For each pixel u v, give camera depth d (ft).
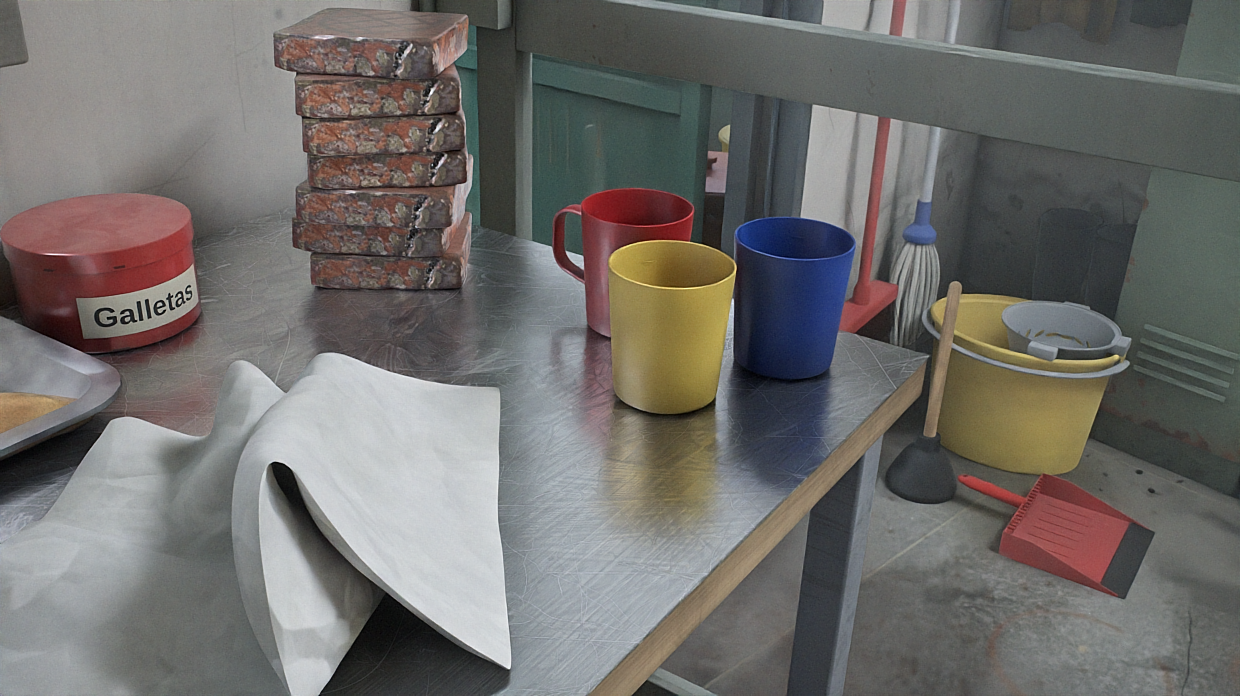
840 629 2.909
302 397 1.931
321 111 2.664
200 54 3.089
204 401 2.384
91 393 2.252
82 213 2.665
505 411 2.384
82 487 2.062
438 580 1.743
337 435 1.893
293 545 1.558
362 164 2.763
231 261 3.061
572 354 2.629
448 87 2.706
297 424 1.813
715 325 2.316
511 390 2.466
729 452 2.265
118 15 2.862
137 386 2.432
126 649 1.653
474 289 2.944
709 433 2.328
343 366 2.136
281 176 3.435
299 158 3.474
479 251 3.179
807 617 2.937
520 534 1.999
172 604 1.720
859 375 2.577
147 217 2.655
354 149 2.724
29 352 2.414
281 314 2.774
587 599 1.846
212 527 1.944
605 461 2.221
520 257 3.148
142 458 2.130
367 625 1.774
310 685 1.545
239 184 3.314
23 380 2.388
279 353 2.589
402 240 2.866
